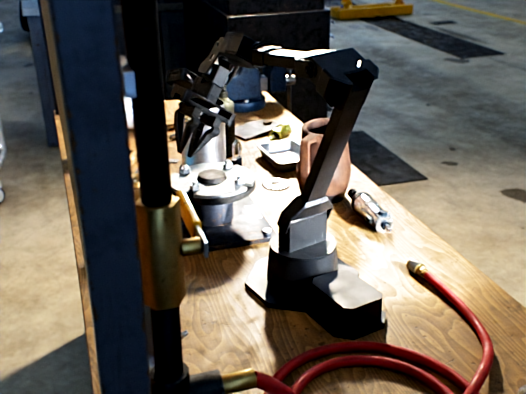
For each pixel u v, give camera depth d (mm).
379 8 8768
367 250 1422
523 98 5448
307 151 1543
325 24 3404
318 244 1272
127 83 524
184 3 4145
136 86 547
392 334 1157
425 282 1307
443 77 6083
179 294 627
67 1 452
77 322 2721
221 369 1077
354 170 1824
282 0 3308
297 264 1229
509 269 3066
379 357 1077
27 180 4033
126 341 564
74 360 2507
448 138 4638
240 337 1151
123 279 541
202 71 1318
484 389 1036
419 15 8880
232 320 1196
